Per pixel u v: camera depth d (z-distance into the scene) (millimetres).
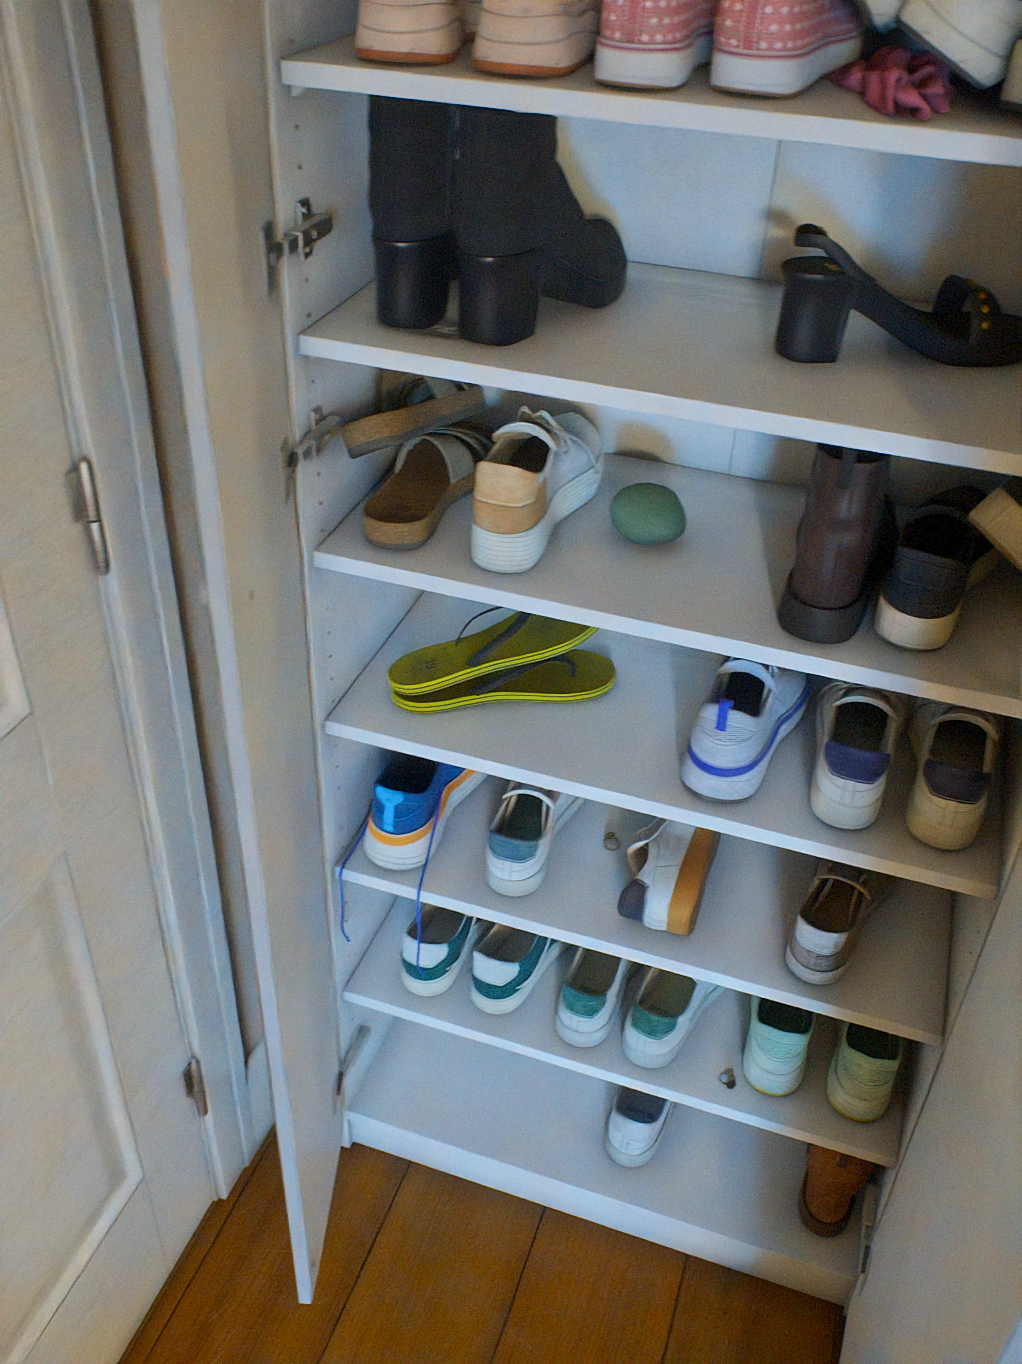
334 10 1044
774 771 1318
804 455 1367
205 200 822
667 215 1273
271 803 1141
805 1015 1530
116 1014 1352
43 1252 1321
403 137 1024
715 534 1292
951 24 856
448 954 1601
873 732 1343
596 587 1199
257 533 1024
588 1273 1672
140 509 1158
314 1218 1539
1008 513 1035
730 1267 1683
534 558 1217
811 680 1407
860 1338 1377
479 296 1069
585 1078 1819
